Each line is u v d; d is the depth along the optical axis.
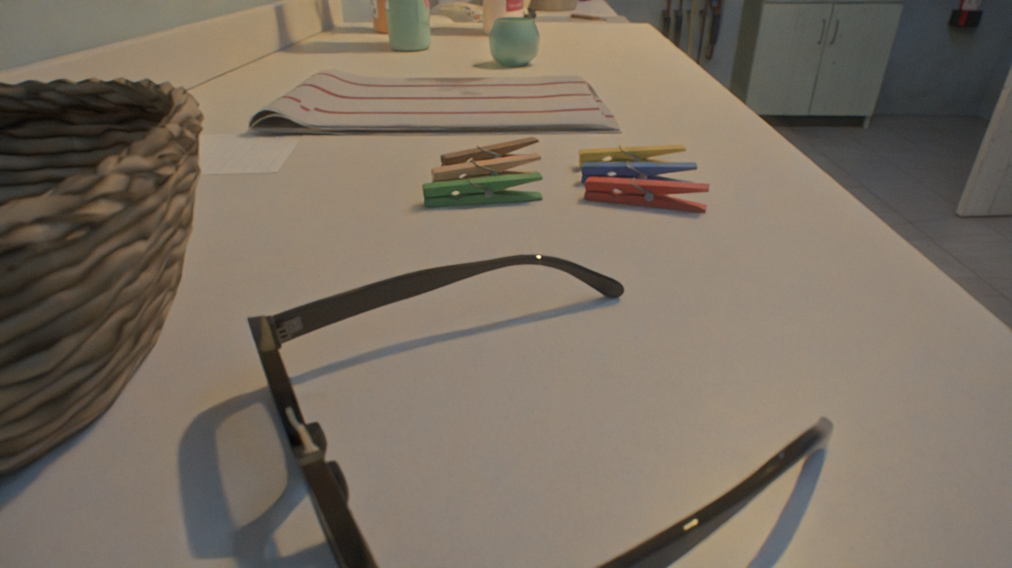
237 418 0.217
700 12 3.891
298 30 0.978
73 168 0.288
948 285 0.298
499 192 0.390
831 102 3.805
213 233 0.352
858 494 0.187
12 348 0.163
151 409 0.221
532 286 0.298
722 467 0.196
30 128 0.281
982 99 4.116
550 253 0.329
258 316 0.212
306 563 0.167
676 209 0.379
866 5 3.535
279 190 0.411
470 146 0.495
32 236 0.151
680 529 0.142
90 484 0.191
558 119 0.536
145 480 0.192
